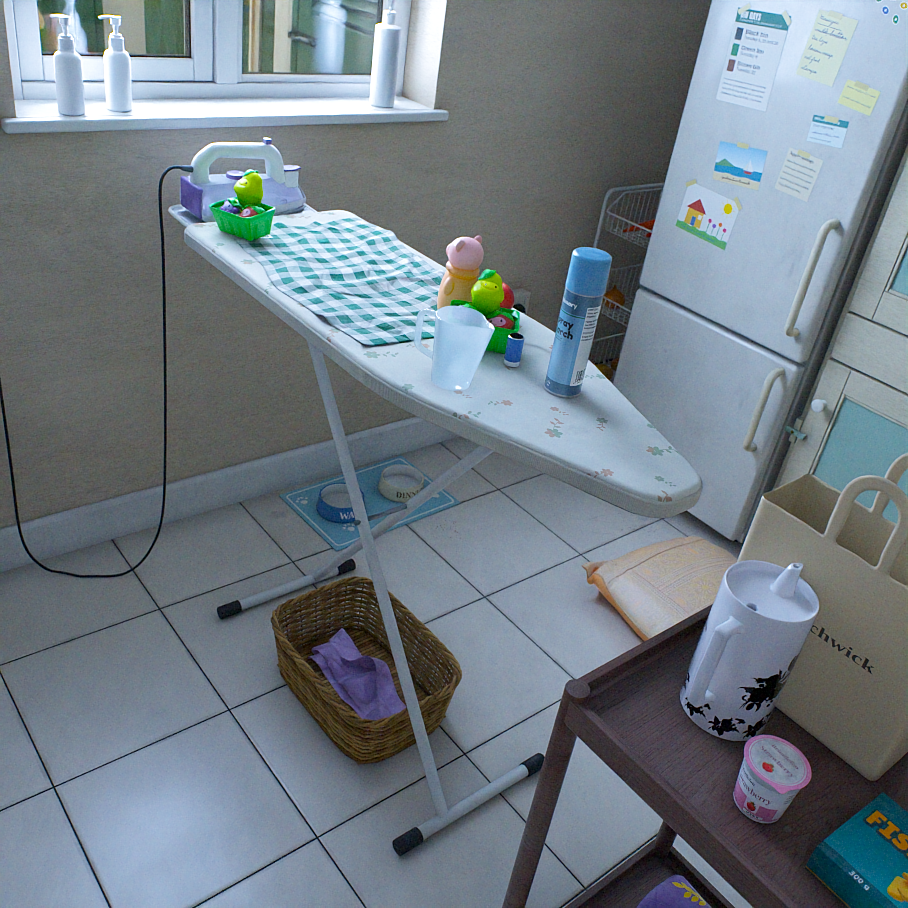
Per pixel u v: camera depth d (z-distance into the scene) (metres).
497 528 2.556
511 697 2.018
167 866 1.574
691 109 2.326
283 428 2.489
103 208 1.883
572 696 1.016
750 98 2.190
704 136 2.315
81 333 1.987
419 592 2.278
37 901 1.492
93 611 2.069
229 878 1.571
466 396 1.293
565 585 2.380
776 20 2.094
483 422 1.237
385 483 2.591
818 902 0.870
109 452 2.180
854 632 0.978
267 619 2.123
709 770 0.989
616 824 1.772
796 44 2.072
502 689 2.035
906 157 2.011
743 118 2.218
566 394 1.328
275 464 2.515
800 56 2.071
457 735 1.906
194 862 1.587
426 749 1.704
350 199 2.257
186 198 1.821
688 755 1.003
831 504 1.077
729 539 2.561
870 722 0.989
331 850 1.642
